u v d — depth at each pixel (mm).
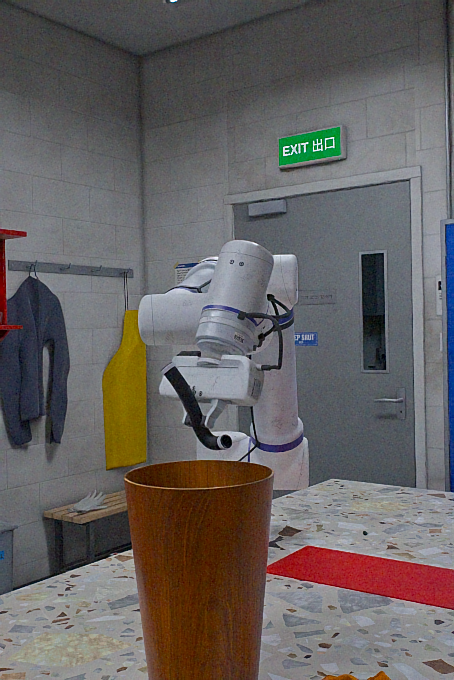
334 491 2837
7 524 3393
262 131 4041
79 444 4137
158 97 4475
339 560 1984
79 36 4169
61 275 4046
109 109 4350
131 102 4499
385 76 3614
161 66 4456
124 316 4432
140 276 4546
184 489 1138
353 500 2683
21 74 3846
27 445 3852
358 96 3701
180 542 1148
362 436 3729
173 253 4431
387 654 1416
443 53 3443
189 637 1163
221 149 4206
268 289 1938
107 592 1786
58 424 3901
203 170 4285
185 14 3964
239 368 1223
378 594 1729
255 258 1304
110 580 1872
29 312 3753
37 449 3903
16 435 3739
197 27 4137
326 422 3848
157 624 1186
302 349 3924
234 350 1269
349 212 3746
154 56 4487
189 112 4337
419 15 3507
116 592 1785
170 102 4421
